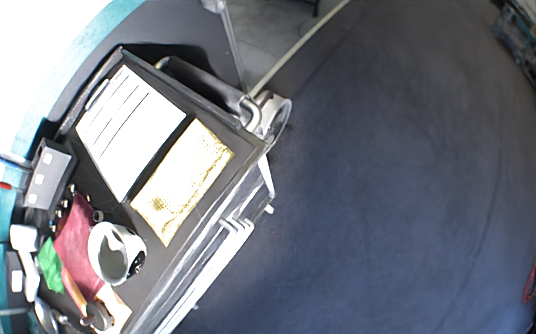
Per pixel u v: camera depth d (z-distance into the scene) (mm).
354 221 1159
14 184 287
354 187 1206
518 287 719
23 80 217
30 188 258
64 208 339
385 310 995
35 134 324
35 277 274
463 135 1218
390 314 982
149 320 362
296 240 1161
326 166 1249
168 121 356
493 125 1209
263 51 1497
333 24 1543
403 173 1199
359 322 996
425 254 1055
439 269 1011
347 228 1153
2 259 230
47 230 330
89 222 318
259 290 1103
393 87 1353
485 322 751
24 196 252
